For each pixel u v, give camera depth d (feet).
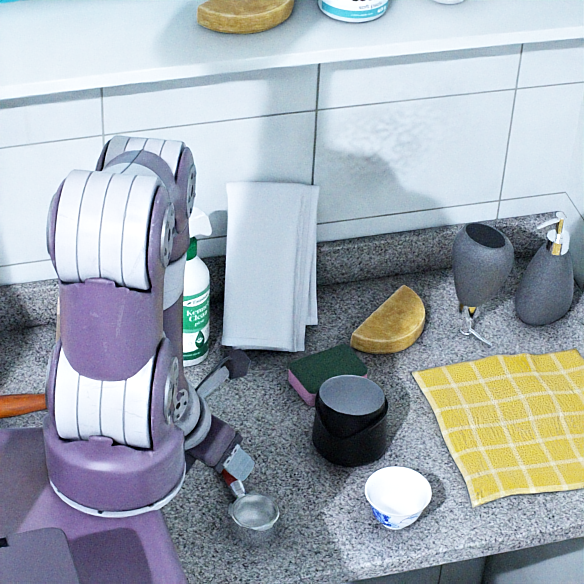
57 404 4.369
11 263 7.140
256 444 6.776
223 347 7.256
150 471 4.500
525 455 6.765
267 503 6.396
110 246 4.097
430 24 6.253
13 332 7.278
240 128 6.998
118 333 4.257
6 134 6.688
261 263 7.136
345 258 7.553
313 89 6.965
